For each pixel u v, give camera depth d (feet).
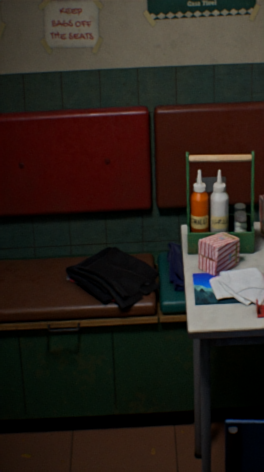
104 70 11.926
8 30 11.655
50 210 12.278
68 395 11.656
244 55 12.011
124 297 11.294
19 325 11.213
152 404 11.792
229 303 9.233
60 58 11.827
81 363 11.526
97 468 11.323
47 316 11.212
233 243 9.767
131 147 12.093
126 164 12.161
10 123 11.857
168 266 12.018
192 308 9.169
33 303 11.271
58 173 12.124
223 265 9.702
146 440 11.778
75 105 12.041
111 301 11.300
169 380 11.700
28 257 12.628
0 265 12.076
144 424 12.053
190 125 12.064
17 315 11.177
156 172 12.258
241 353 11.659
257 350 11.664
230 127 12.115
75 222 12.554
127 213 12.574
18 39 11.703
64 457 11.495
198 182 10.042
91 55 11.849
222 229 10.132
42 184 12.154
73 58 11.842
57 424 11.970
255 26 11.901
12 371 11.487
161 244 12.757
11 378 11.517
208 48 11.945
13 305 11.233
